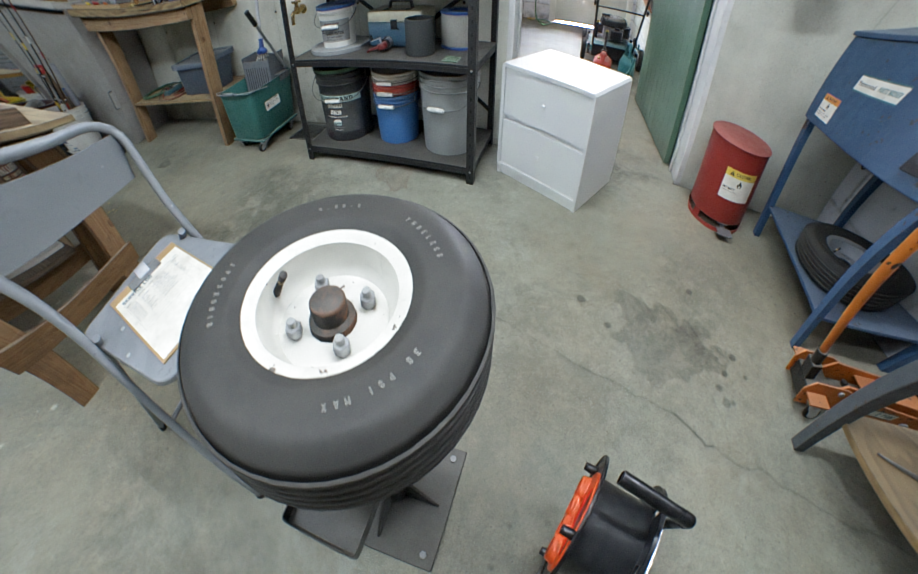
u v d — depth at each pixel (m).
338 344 0.424
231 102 1.897
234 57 2.169
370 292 0.473
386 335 0.406
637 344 1.213
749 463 0.912
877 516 0.788
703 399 1.066
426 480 0.937
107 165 0.694
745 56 1.326
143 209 1.798
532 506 0.897
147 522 0.797
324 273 0.523
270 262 0.478
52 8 1.795
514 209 1.687
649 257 1.490
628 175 1.906
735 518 0.817
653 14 2.163
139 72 2.301
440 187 1.801
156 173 2.073
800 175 1.528
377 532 0.840
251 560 0.778
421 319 0.406
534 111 1.564
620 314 1.297
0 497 0.822
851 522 0.779
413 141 1.943
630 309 1.312
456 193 1.767
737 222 1.566
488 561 0.812
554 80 1.408
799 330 1.135
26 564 0.727
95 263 1.234
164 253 0.824
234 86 1.990
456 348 0.383
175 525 0.804
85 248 1.172
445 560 0.814
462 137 1.788
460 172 1.792
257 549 0.799
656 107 2.142
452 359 0.376
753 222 1.685
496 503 0.905
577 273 1.428
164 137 2.467
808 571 0.715
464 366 0.380
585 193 1.676
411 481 0.377
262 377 0.359
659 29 2.055
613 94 1.419
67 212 0.630
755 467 0.902
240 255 0.474
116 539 0.761
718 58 1.385
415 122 1.909
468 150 1.699
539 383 1.129
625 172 1.925
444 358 0.374
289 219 0.521
